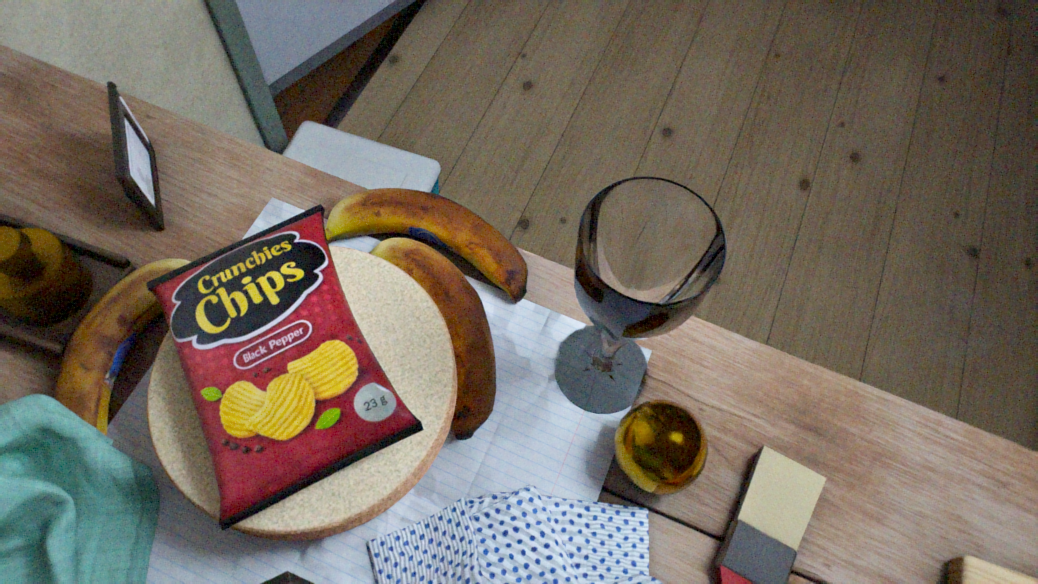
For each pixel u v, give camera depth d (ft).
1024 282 5.157
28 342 1.639
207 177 1.944
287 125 5.561
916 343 4.900
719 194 5.414
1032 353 4.898
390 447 1.444
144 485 1.514
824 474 1.633
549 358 1.735
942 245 5.277
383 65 5.883
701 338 1.779
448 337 1.563
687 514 1.581
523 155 5.514
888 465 1.648
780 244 5.229
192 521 1.532
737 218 5.320
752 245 5.216
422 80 5.824
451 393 1.505
